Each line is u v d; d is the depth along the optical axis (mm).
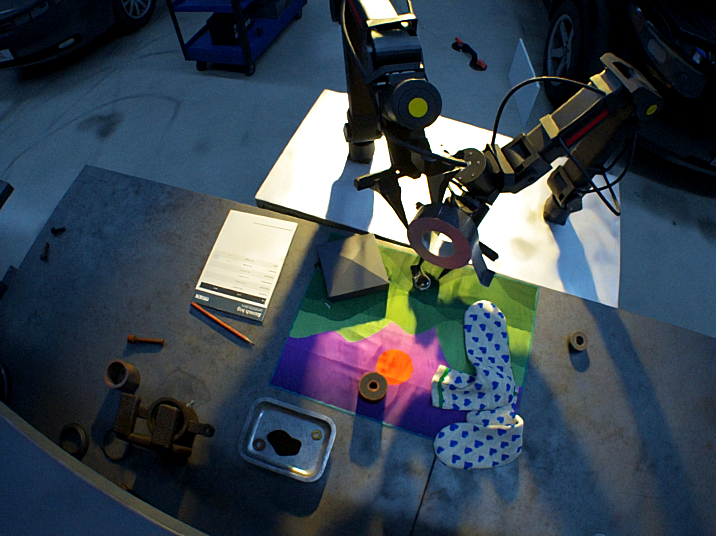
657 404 626
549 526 540
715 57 1496
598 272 803
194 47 2326
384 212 874
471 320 708
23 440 143
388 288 744
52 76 2665
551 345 694
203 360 686
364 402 654
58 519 128
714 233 1875
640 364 667
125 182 884
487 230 852
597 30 1607
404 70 481
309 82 2389
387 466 603
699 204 1975
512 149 647
